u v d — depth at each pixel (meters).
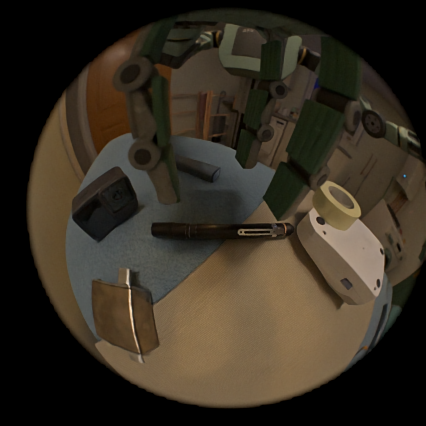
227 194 0.154
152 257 0.091
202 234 0.100
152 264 0.087
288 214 0.064
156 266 0.087
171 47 0.057
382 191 0.975
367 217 0.844
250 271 0.096
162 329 0.052
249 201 0.152
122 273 0.062
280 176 0.062
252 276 0.094
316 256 0.087
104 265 0.070
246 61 0.202
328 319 0.062
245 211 0.141
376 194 1.109
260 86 0.056
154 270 0.084
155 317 0.058
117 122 0.668
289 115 1.564
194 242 0.108
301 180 0.050
